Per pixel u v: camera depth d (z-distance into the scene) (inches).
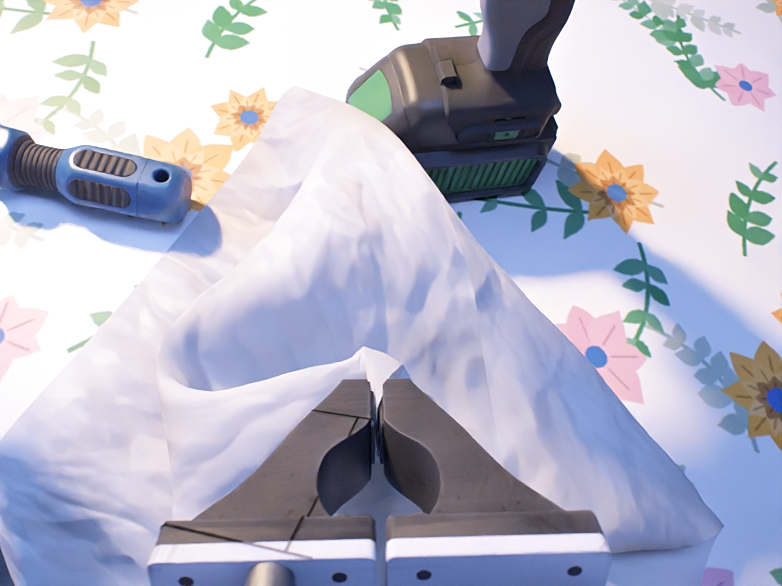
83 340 11.53
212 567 4.66
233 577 4.72
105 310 11.84
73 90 13.90
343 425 6.67
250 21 15.53
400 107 11.74
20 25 14.47
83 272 12.10
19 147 11.90
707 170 15.53
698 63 17.19
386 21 16.20
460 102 11.64
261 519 4.97
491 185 13.90
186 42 14.95
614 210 14.58
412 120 11.68
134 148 13.47
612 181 14.95
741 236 14.77
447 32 16.34
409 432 6.55
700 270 14.18
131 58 14.51
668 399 12.68
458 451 6.27
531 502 5.61
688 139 15.89
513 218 14.08
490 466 6.06
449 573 4.77
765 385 13.13
